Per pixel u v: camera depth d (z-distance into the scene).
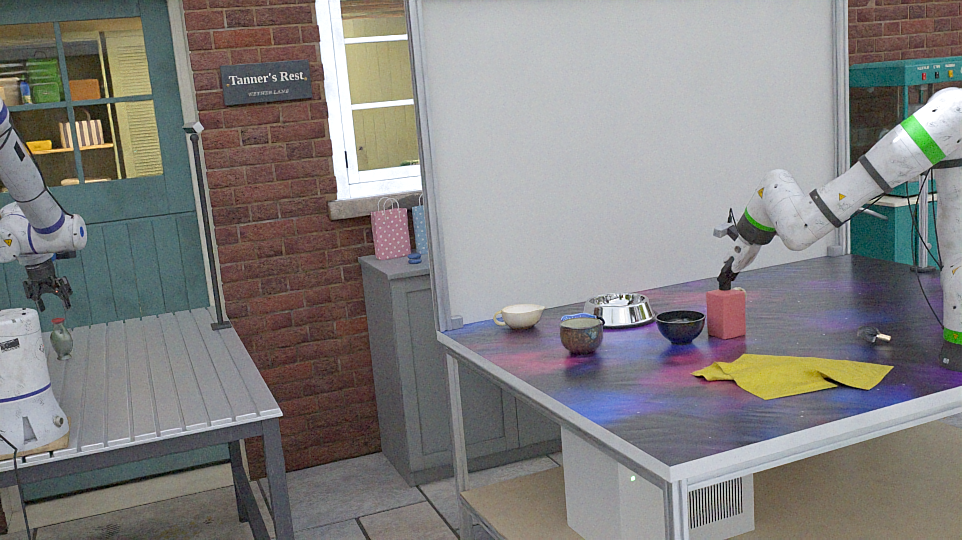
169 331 3.083
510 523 2.844
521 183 3.066
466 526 3.129
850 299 2.959
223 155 3.685
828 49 3.480
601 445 2.125
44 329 3.778
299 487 3.804
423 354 3.629
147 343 2.950
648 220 3.278
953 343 2.239
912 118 2.188
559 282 3.175
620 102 3.166
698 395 2.225
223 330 3.035
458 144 2.960
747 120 3.382
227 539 3.404
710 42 3.272
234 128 3.688
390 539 3.300
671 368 2.439
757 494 2.893
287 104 3.747
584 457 2.628
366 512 3.528
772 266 3.515
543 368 2.530
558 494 3.013
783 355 2.466
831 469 3.021
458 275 3.025
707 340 2.656
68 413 2.323
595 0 3.074
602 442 2.110
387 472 3.880
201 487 3.883
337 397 4.003
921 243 3.240
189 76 3.777
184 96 3.788
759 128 3.408
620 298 3.038
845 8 3.433
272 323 3.855
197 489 3.866
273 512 2.282
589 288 3.225
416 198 3.950
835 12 3.449
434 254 2.939
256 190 3.751
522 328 2.939
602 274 3.237
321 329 3.934
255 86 3.671
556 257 3.156
